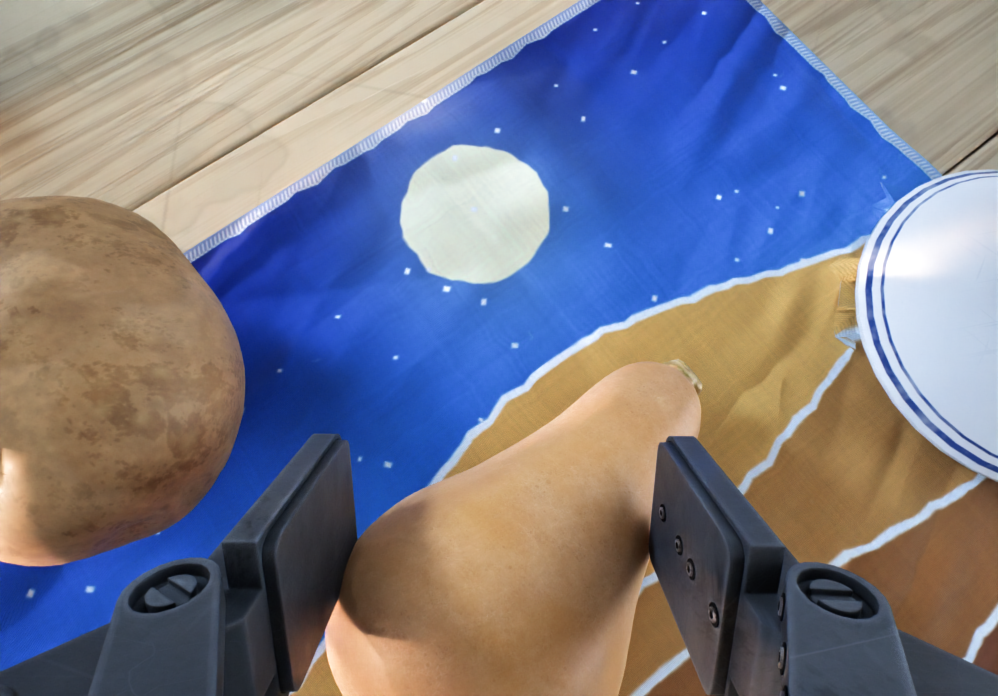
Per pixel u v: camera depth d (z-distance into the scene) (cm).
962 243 15.8
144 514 11.3
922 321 15.5
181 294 12.7
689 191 18.6
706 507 8.5
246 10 20.3
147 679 5.5
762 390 16.9
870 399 16.8
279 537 7.7
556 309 17.5
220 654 6.1
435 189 18.5
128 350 11.1
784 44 20.1
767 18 20.4
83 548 10.7
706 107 19.4
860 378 17.0
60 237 12.0
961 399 15.0
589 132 19.1
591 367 17.0
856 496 16.1
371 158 18.7
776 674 7.0
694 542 9.0
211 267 17.7
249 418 16.5
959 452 15.3
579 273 17.8
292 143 18.9
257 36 20.0
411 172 18.6
